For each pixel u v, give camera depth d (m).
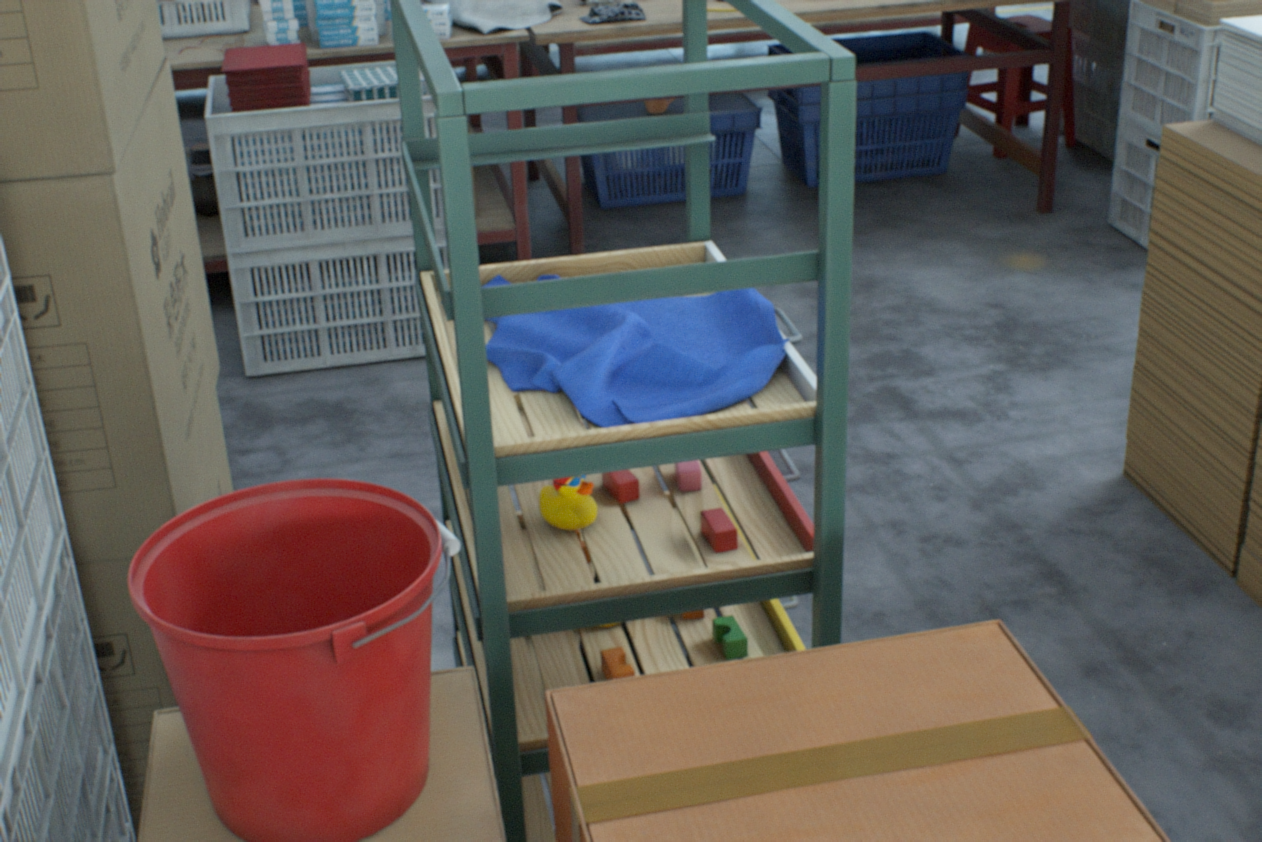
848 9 4.554
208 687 1.372
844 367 1.732
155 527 2.256
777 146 5.920
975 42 5.736
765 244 4.978
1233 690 2.833
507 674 1.811
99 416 2.169
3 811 1.590
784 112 5.544
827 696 1.469
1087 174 5.495
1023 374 4.052
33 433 1.974
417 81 2.105
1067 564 3.230
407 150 2.091
